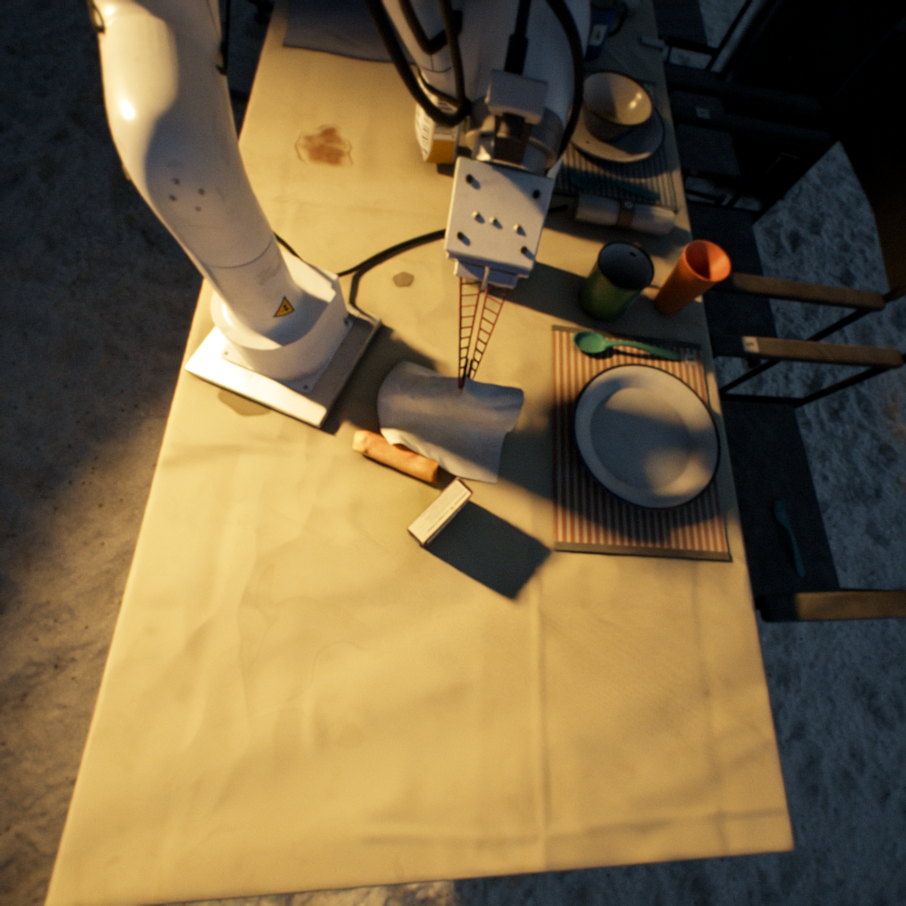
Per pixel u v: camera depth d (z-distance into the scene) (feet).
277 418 1.643
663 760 1.500
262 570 1.478
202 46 0.936
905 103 2.735
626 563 1.693
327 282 1.521
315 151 2.053
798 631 4.223
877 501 4.835
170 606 1.406
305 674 1.406
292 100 2.132
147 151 0.821
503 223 1.017
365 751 1.368
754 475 2.976
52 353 3.885
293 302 1.395
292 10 2.311
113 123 0.827
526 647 1.539
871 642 4.312
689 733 1.540
